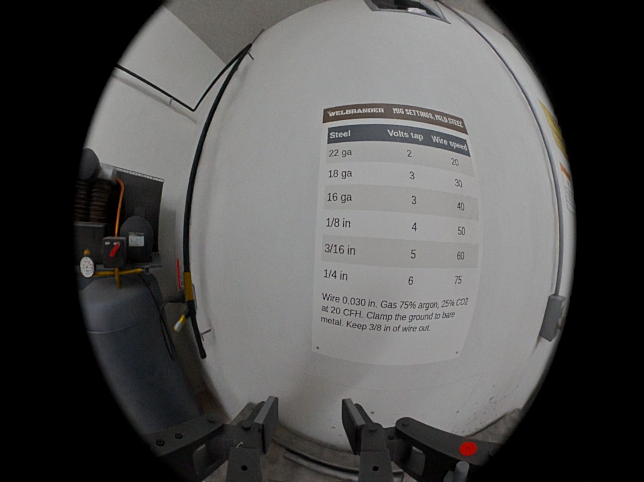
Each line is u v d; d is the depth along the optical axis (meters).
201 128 0.471
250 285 0.239
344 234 0.180
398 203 0.158
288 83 0.235
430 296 0.137
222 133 0.328
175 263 0.547
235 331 0.264
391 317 0.154
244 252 0.246
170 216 0.522
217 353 0.323
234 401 0.322
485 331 0.088
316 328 0.189
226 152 0.299
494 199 0.096
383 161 0.165
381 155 0.165
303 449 0.136
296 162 0.211
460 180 0.123
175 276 0.555
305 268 0.200
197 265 0.351
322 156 0.194
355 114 0.178
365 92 0.175
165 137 0.359
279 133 0.229
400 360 0.143
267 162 0.234
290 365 0.207
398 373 0.143
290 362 0.207
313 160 0.201
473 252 0.114
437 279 0.135
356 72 0.180
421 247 0.146
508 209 0.080
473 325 0.103
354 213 0.177
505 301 0.073
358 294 0.171
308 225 0.200
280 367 0.215
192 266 0.376
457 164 0.123
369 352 0.160
